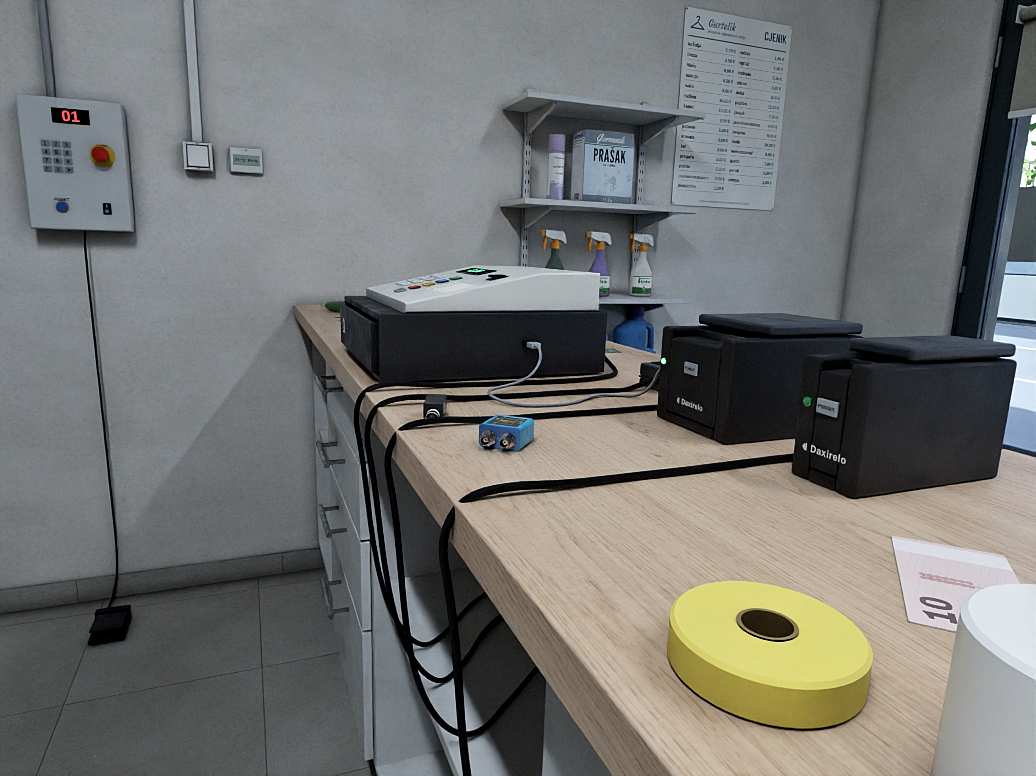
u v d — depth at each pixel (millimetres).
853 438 544
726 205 2684
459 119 2231
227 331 2095
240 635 1935
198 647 1872
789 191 2790
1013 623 215
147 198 1946
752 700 281
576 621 357
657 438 715
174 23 1886
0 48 1757
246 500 2219
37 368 1928
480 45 2209
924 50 2605
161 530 2139
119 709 1617
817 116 2768
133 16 1848
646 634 347
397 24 2103
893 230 2768
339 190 2136
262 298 2114
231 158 1989
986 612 222
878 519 510
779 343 695
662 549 447
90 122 1802
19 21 1760
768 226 2786
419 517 1237
